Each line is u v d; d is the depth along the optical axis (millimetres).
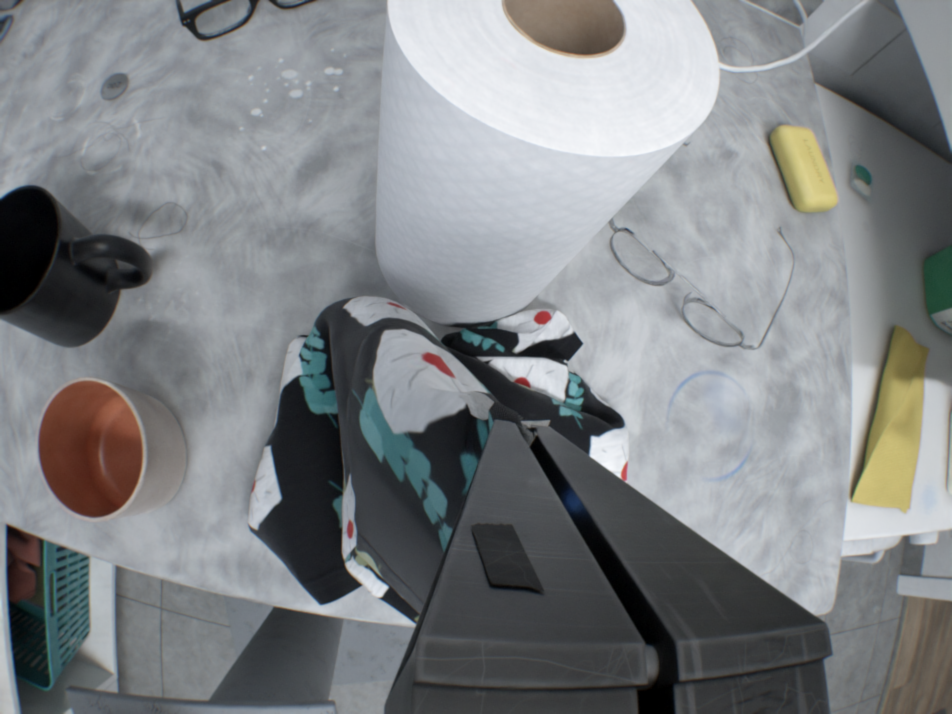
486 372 345
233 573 324
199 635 1056
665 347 411
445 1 169
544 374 365
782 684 55
